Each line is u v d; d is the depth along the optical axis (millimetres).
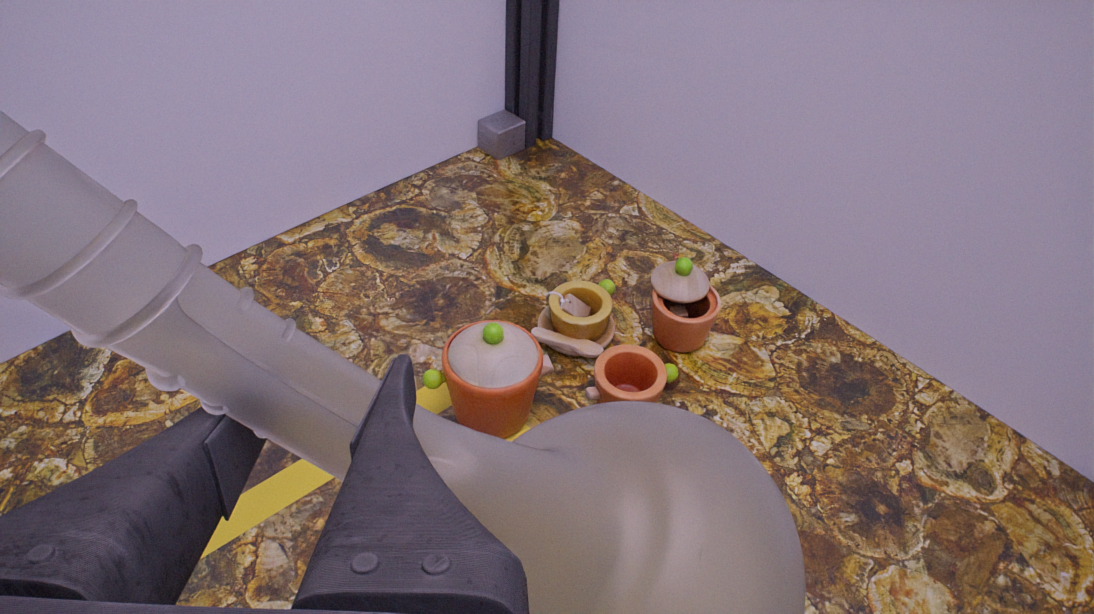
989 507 606
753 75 707
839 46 632
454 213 843
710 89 750
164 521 153
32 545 135
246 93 700
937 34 568
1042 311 599
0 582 128
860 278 718
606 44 822
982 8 535
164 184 691
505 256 797
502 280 771
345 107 781
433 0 783
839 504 605
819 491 613
